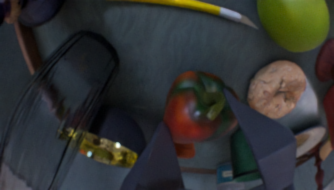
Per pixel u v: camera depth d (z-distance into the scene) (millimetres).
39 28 135
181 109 119
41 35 144
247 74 155
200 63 156
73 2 113
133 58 163
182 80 133
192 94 122
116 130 171
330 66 89
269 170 51
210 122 114
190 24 125
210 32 128
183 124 121
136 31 137
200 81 137
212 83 145
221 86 145
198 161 386
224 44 134
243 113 79
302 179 454
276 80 121
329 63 89
